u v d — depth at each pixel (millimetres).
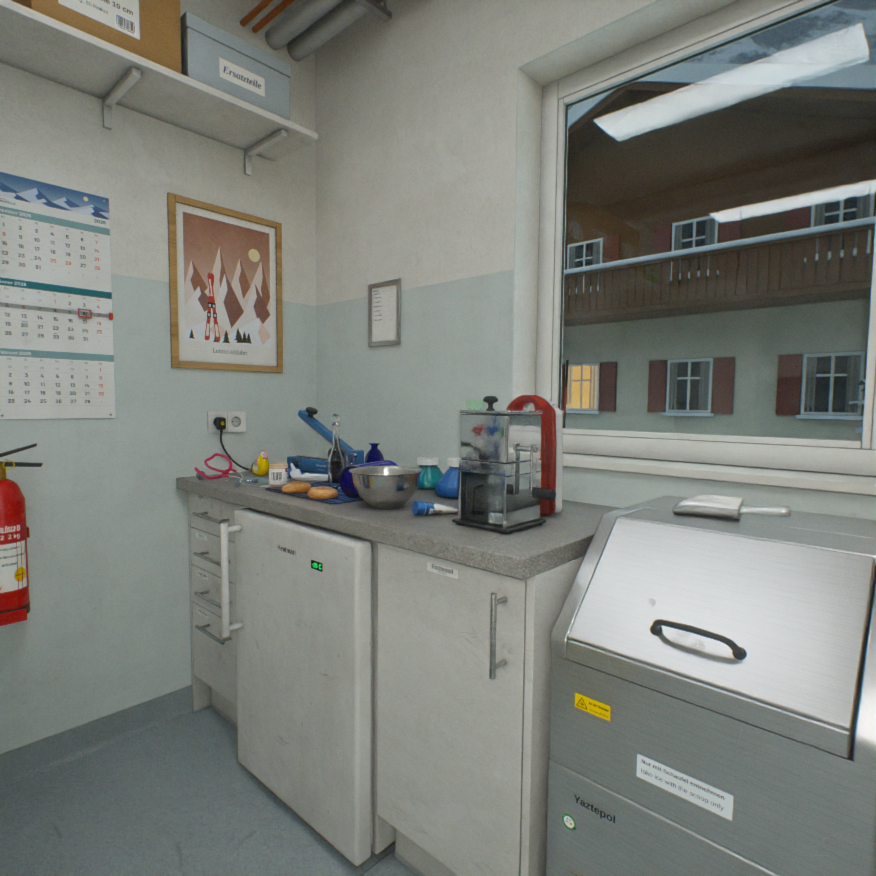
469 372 1876
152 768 1794
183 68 1749
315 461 2136
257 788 1706
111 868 1410
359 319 2251
